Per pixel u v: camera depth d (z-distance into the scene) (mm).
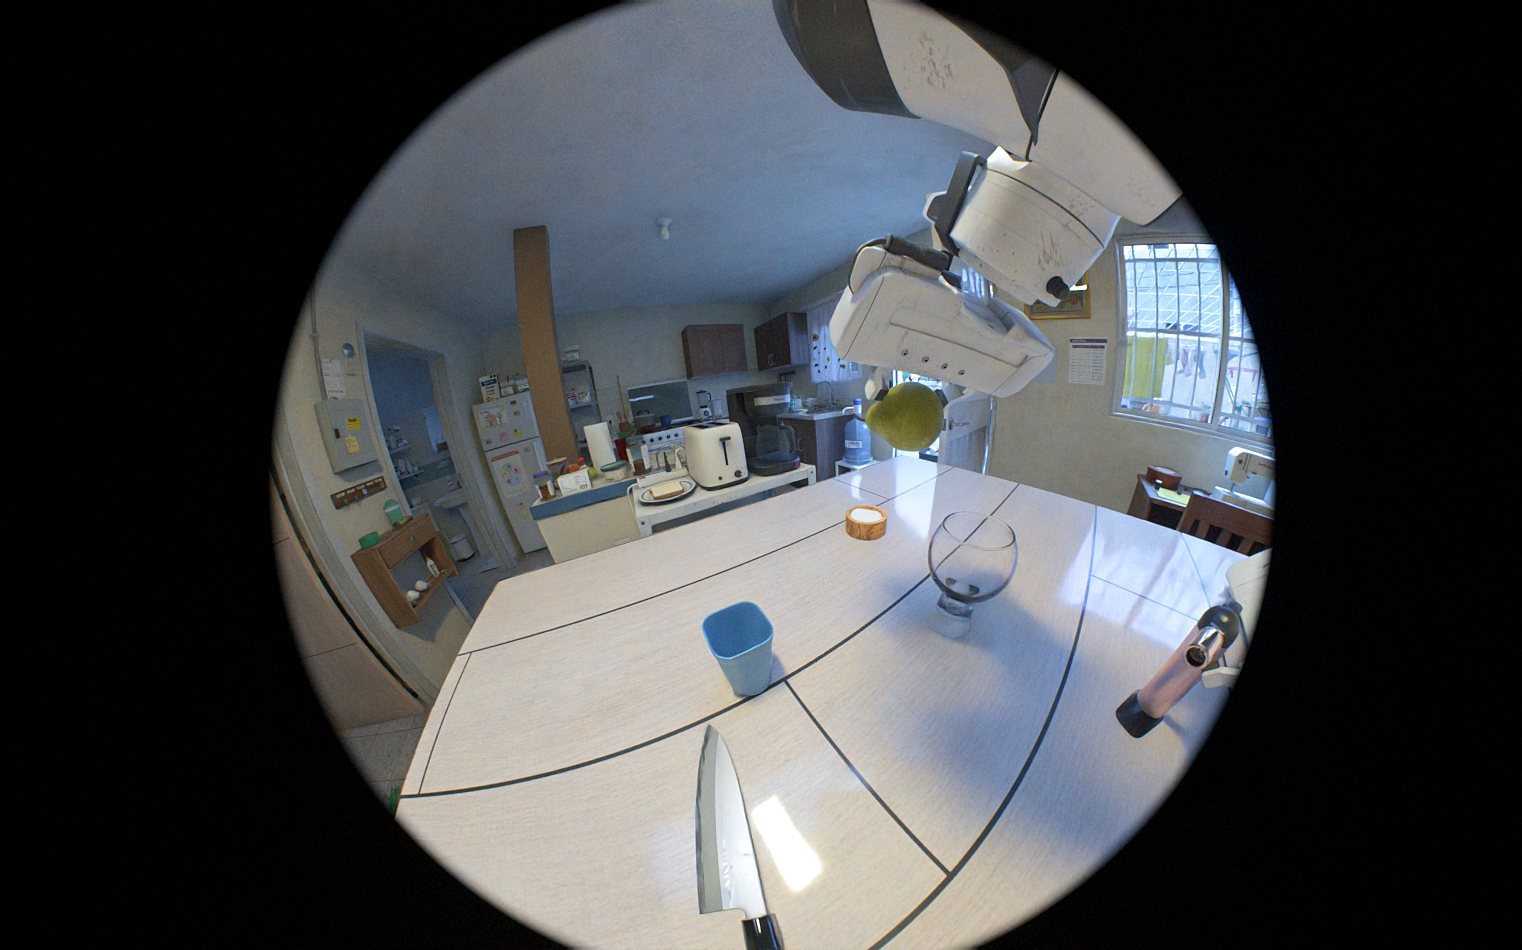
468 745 137
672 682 268
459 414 1457
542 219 851
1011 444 1464
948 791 127
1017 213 70
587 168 654
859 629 324
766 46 276
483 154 334
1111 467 918
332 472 363
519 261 907
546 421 1264
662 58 270
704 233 1475
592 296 2033
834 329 176
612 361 2668
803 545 535
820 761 178
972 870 64
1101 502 996
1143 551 275
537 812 106
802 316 2839
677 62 297
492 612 354
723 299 2967
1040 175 50
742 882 84
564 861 76
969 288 1044
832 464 2725
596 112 401
